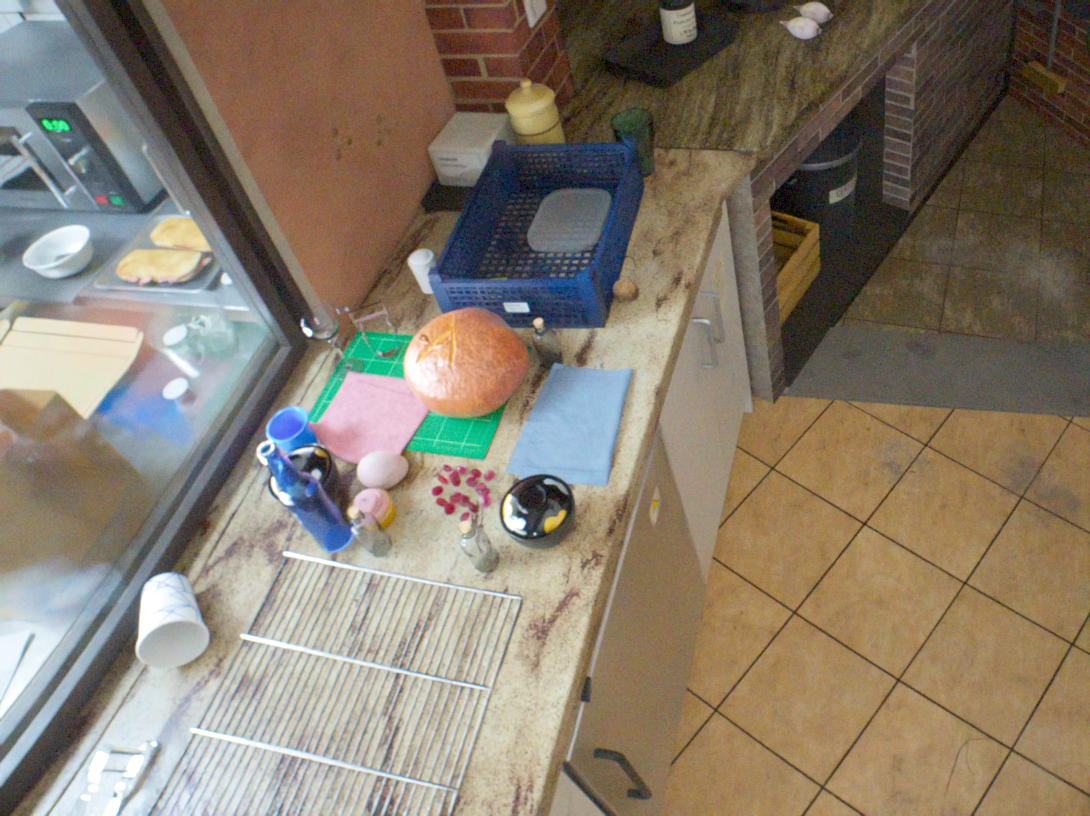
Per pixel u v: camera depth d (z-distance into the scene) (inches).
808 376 103.16
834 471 94.13
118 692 40.68
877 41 89.24
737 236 83.87
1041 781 71.22
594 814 49.80
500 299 58.21
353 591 45.66
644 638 59.61
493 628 44.61
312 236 55.77
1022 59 139.41
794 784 71.19
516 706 41.66
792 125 78.35
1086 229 121.88
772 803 69.99
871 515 90.47
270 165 50.81
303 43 52.65
